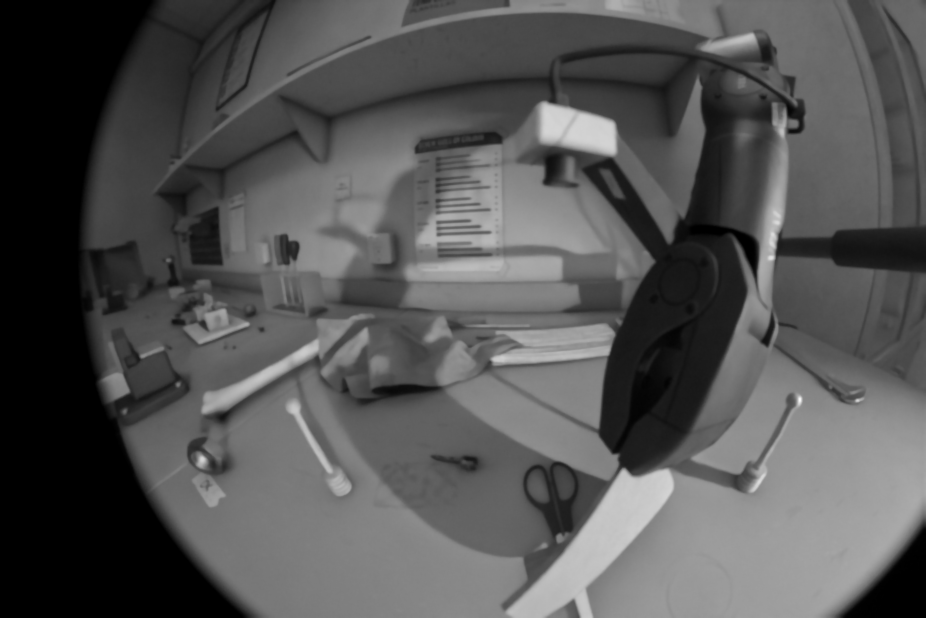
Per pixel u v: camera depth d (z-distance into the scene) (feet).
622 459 0.296
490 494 0.472
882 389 0.371
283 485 0.284
